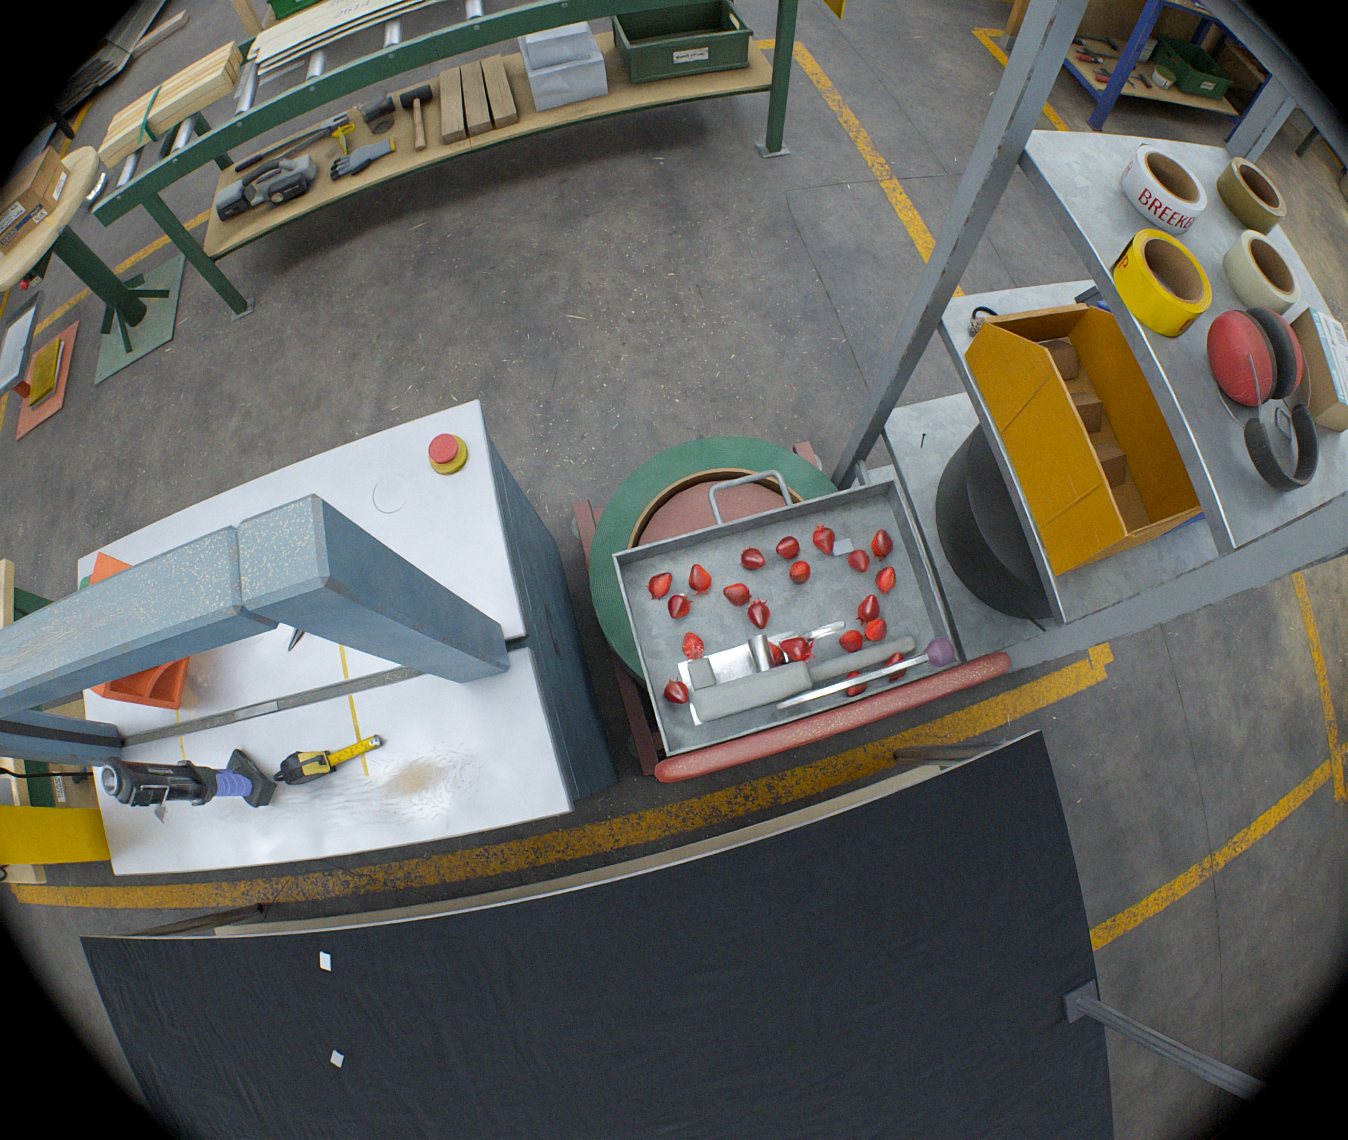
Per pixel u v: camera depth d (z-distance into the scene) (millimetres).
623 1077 827
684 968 877
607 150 2180
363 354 1978
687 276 2025
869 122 2225
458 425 1031
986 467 1174
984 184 697
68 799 1413
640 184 2130
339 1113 783
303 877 1580
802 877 911
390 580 564
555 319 1990
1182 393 559
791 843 924
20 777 737
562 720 1091
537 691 930
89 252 1635
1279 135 2465
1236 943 1457
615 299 2005
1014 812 925
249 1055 801
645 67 1828
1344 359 513
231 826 870
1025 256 2063
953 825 924
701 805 1646
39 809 725
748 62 1889
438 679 934
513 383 1937
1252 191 636
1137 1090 1343
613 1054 839
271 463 1890
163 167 1302
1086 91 2368
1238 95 2539
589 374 1940
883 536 969
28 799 793
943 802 934
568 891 908
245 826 872
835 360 1947
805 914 896
